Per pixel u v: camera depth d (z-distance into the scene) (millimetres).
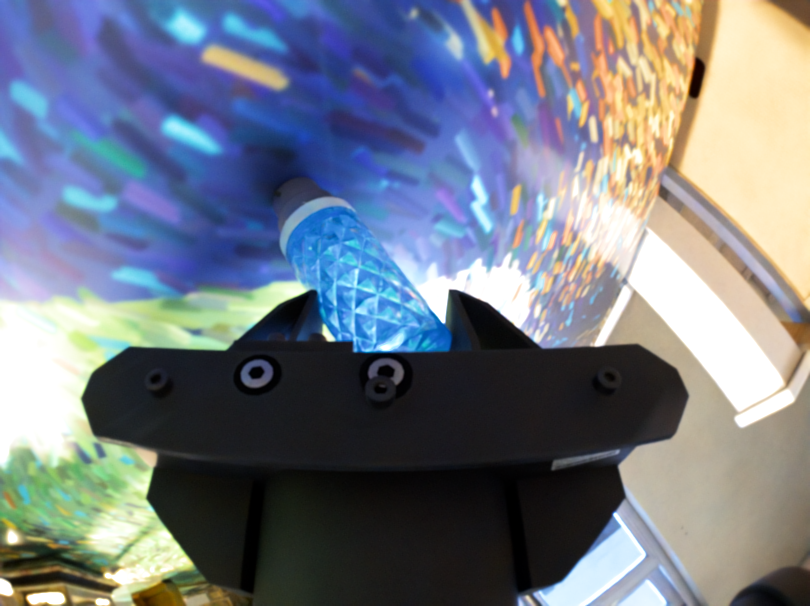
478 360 67
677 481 1250
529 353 68
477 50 161
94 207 118
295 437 56
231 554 67
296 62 126
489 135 208
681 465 1275
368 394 59
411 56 148
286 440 55
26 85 70
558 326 572
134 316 164
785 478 1033
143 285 157
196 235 157
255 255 184
